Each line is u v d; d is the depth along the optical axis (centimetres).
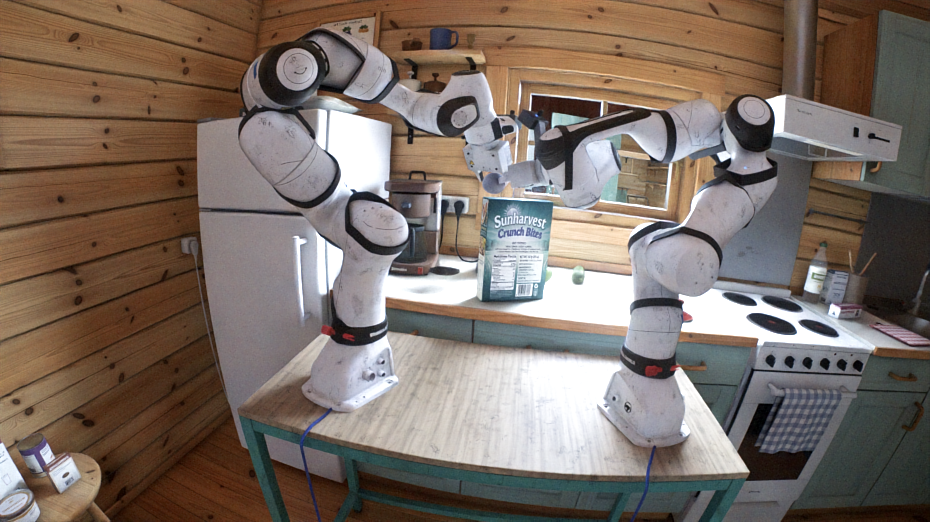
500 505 137.2
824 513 110.0
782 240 133.5
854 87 93.5
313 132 63.6
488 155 92.8
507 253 110.3
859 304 116.9
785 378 92.5
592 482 56.7
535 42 136.4
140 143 108.4
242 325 125.9
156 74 107.5
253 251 116.3
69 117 80.7
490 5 135.2
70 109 78.9
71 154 82.5
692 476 53.6
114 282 105.3
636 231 74.2
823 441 94.1
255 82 49.8
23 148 67.6
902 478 91.6
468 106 79.5
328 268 119.2
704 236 56.8
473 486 127.9
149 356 122.8
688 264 55.5
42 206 75.9
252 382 132.8
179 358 139.7
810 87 95.0
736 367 97.3
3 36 55.9
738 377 97.9
